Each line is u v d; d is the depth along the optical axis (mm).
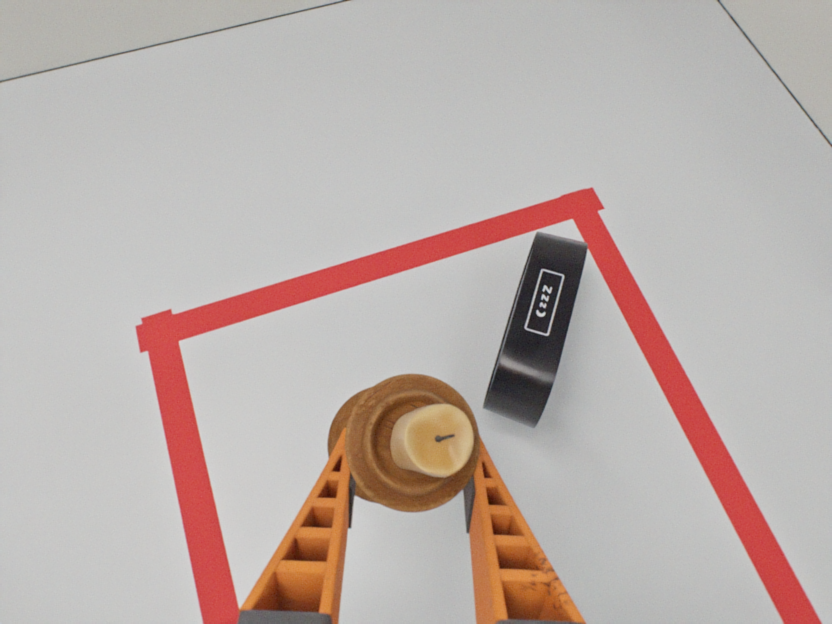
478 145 518
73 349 440
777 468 410
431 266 470
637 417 424
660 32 575
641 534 392
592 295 462
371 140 519
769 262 475
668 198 498
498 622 140
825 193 502
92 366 435
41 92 537
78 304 454
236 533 390
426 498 179
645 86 547
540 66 556
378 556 385
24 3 490
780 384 434
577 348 444
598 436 418
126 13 526
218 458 409
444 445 132
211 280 463
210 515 394
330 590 144
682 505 400
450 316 453
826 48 500
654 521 396
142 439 414
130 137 518
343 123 526
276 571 149
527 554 162
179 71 549
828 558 388
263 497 399
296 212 489
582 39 570
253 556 385
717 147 520
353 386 431
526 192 499
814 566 386
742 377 436
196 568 381
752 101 541
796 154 518
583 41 569
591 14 583
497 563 154
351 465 180
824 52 503
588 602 376
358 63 555
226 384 430
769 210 495
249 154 512
